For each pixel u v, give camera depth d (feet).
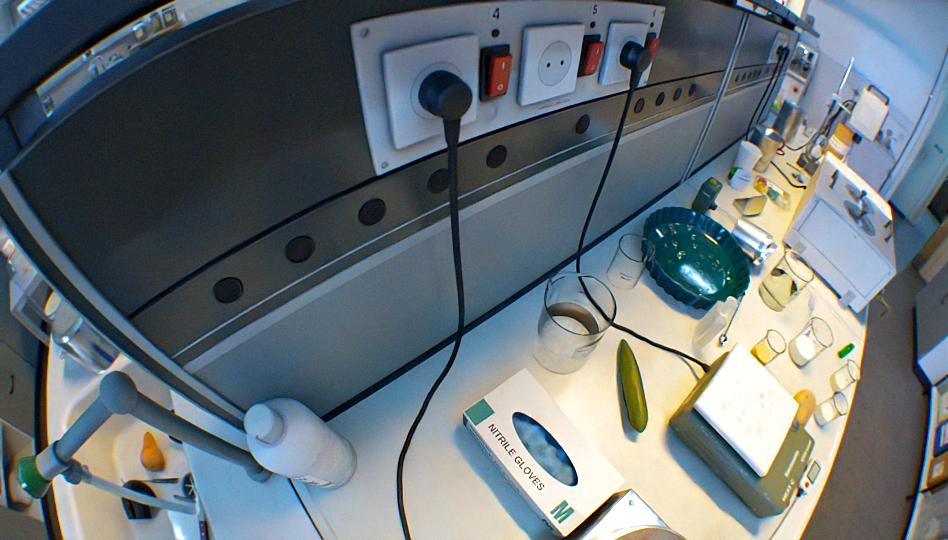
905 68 4.375
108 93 0.376
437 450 1.674
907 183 7.993
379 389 1.868
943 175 6.088
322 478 1.294
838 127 3.744
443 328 1.914
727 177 3.206
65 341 1.347
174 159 0.574
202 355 0.936
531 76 1.033
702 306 2.177
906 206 8.432
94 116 0.377
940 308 3.946
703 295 2.261
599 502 1.331
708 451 1.477
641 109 1.699
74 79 4.976
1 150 0.240
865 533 2.642
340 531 1.383
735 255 2.402
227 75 0.549
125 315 0.664
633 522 1.184
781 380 1.857
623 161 1.997
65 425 1.365
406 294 1.499
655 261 2.240
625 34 1.141
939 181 6.437
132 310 0.676
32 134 0.335
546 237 1.989
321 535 1.360
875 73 5.664
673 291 2.227
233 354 1.050
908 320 5.457
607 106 1.494
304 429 1.130
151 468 1.775
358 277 1.243
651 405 1.817
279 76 0.630
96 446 1.637
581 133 1.501
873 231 1.933
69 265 0.466
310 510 1.423
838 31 6.113
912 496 2.478
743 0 8.603
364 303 1.357
